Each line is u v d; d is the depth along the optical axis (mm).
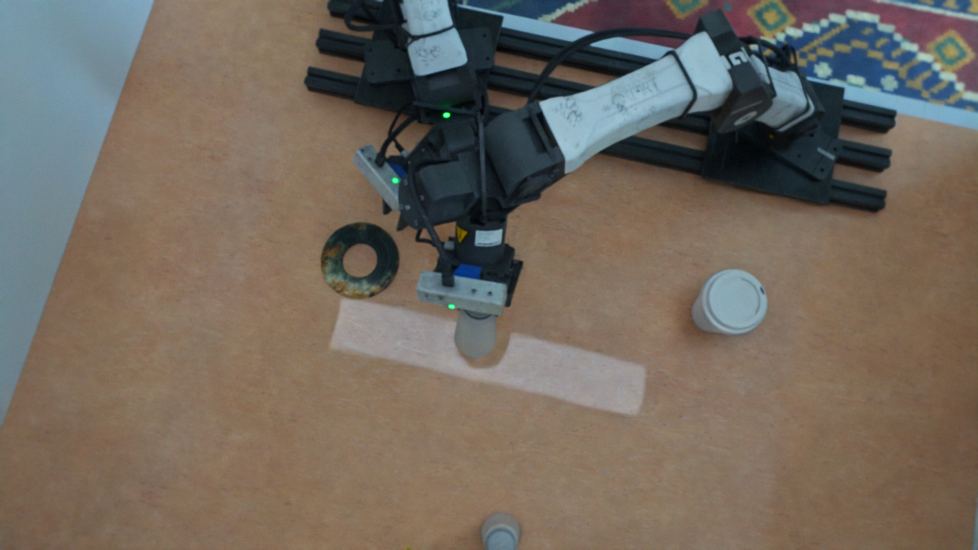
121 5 1104
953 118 1149
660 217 1112
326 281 1086
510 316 1082
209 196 1118
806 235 1107
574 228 1109
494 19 1138
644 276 1094
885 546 1018
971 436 1048
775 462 1041
